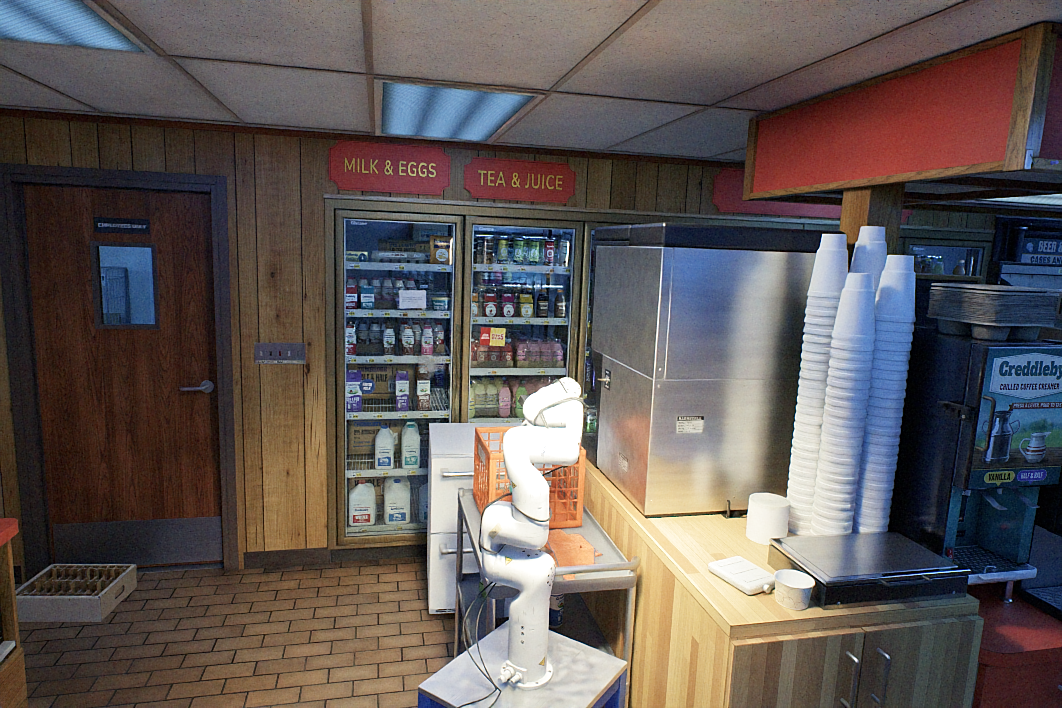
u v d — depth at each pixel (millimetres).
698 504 2093
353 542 3770
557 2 1491
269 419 3582
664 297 1956
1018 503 1839
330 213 3471
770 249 2008
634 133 3098
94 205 3302
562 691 1559
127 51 1998
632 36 1707
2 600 2116
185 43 1923
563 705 1511
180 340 3488
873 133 2007
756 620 1518
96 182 3214
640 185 3827
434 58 1982
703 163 3871
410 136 3373
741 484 2116
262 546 3683
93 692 2651
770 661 1510
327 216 3470
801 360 2092
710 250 1964
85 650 2913
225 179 3336
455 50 1891
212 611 3254
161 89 2560
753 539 1939
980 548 1938
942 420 1776
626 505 2174
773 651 1507
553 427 1624
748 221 3999
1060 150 1579
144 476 3557
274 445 3609
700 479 2080
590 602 2476
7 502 3364
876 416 1848
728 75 2043
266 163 3376
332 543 3755
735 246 1978
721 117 2669
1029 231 4365
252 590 3462
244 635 3069
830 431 1841
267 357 3523
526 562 1541
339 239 3492
